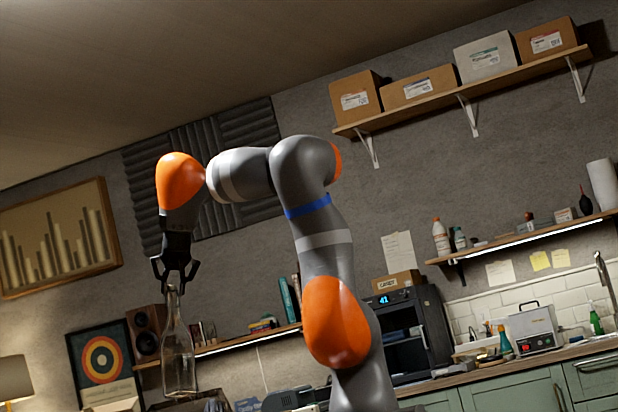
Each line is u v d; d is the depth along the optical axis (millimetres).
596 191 4344
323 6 3988
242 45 4208
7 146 4807
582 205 4301
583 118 4496
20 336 5586
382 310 4423
